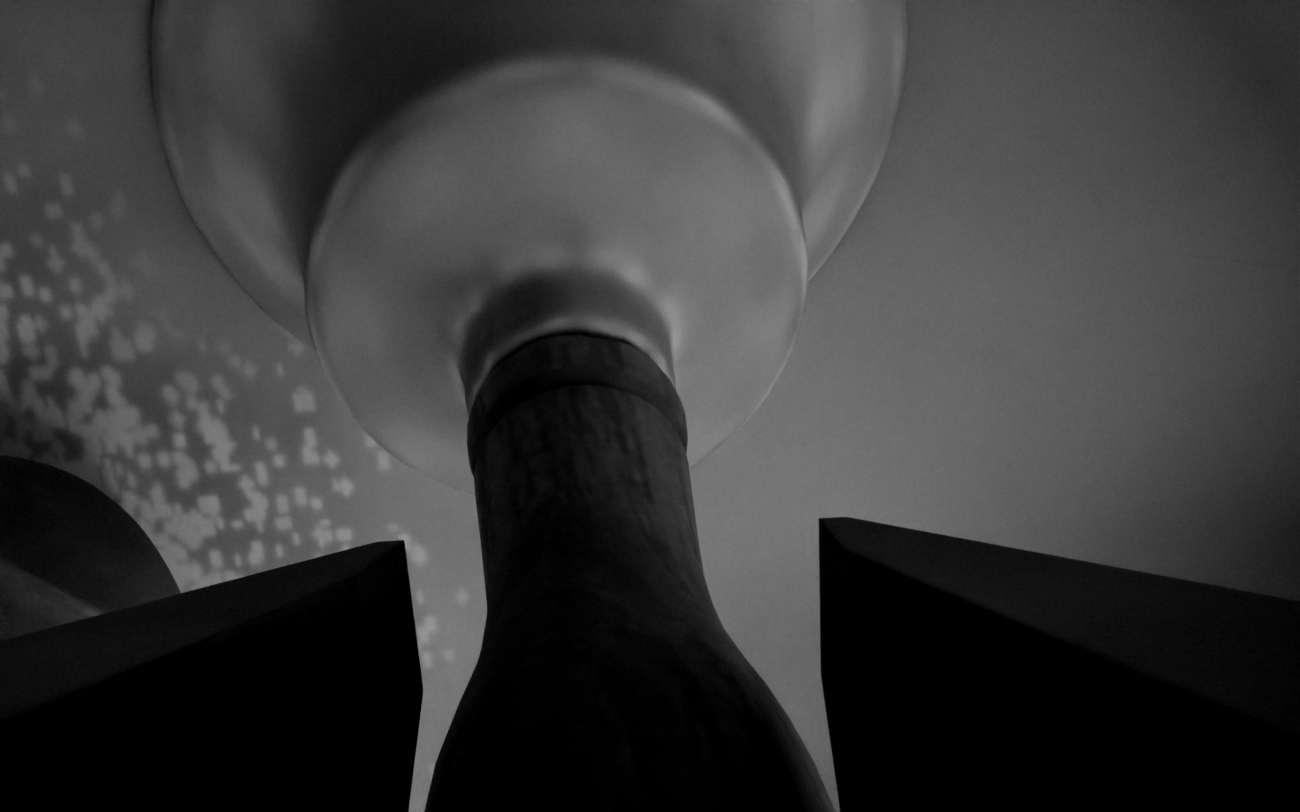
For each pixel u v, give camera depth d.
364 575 0.089
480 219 0.146
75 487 0.206
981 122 0.204
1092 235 0.212
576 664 0.102
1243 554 0.241
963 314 0.218
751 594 0.243
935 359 0.222
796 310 0.157
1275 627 0.056
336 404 0.224
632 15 0.152
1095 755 0.054
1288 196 0.210
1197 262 0.215
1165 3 0.196
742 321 0.154
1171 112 0.203
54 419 0.224
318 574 0.087
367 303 0.152
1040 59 0.199
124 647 0.067
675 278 0.148
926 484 0.233
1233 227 0.212
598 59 0.145
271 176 0.178
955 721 0.069
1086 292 0.217
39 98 0.200
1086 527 0.238
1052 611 0.062
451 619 0.245
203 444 0.227
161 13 0.189
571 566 0.115
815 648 0.249
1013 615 0.061
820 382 0.224
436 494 0.232
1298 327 0.220
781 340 0.158
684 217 0.147
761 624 0.246
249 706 0.073
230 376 0.221
